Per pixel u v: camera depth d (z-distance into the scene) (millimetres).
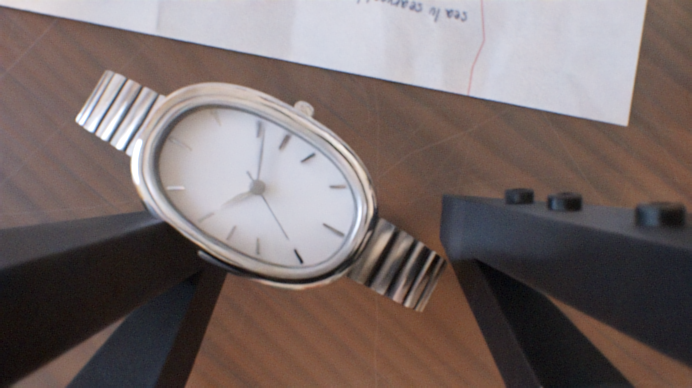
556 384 63
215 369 109
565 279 56
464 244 87
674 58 118
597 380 64
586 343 69
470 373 112
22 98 108
